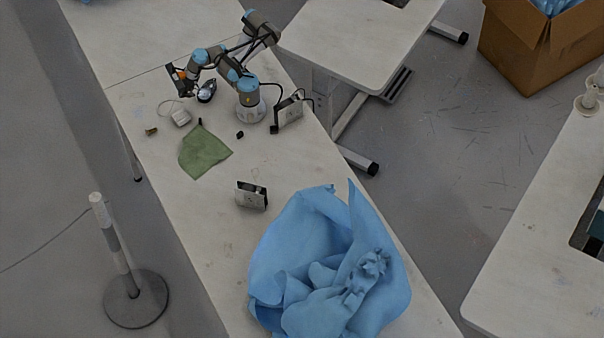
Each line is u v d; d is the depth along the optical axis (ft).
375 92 12.722
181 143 12.258
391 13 13.475
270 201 11.699
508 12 14.684
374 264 9.793
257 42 11.680
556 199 11.586
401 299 9.881
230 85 12.197
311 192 10.970
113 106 12.650
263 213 11.602
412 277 11.030
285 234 11.004
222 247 11.342
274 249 10.731
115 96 12.749
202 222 11.554
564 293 10.850
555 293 10.853
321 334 9.724
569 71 15.837
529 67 15.096
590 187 11.672
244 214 11.602
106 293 13.714
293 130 12.324
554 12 14.646
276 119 12.229
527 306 10.770
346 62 12.970
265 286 10.404
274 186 11.826
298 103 12.156
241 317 10.802
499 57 15.759
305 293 10.002
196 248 11.345
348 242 11.028
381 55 13.023
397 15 13.448
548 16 14.763
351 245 11.021
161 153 12.176
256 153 12.129
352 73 12.852
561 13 14.032
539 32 14.250
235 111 12.536
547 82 15.643
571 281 10.935
